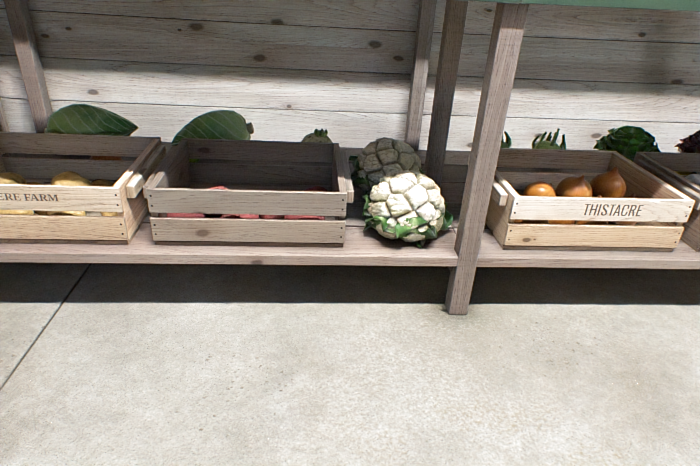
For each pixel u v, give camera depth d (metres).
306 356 0.950
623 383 0.936
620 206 1.027
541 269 1.273
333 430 0.806
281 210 0.980
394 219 1.017
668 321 1.111
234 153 1.223
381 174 1.192
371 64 1.513
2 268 1.149
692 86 1.614
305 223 0.996
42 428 0.782
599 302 1.160
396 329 1.034
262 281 1.159
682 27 1.528
